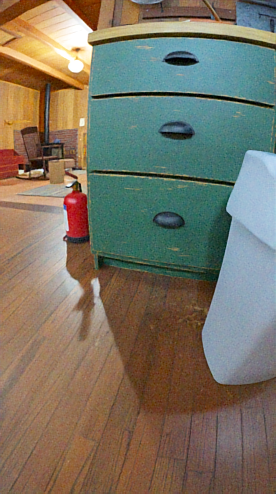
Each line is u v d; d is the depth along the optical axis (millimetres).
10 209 1485
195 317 555
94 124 518
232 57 363
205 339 426
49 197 1929
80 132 4807
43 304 551
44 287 630
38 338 425
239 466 152
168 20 755
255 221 232
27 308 520
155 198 566
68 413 256
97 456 182
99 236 660
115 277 735
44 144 4158
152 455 193
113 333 484
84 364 379
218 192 518
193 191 533
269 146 436
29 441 176
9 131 3706
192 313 571
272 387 305
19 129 4006
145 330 503
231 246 330
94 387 326
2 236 979
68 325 489
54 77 3456
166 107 461
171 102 452
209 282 730
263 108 401
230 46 350
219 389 326
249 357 262
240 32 323
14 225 1150
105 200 604
